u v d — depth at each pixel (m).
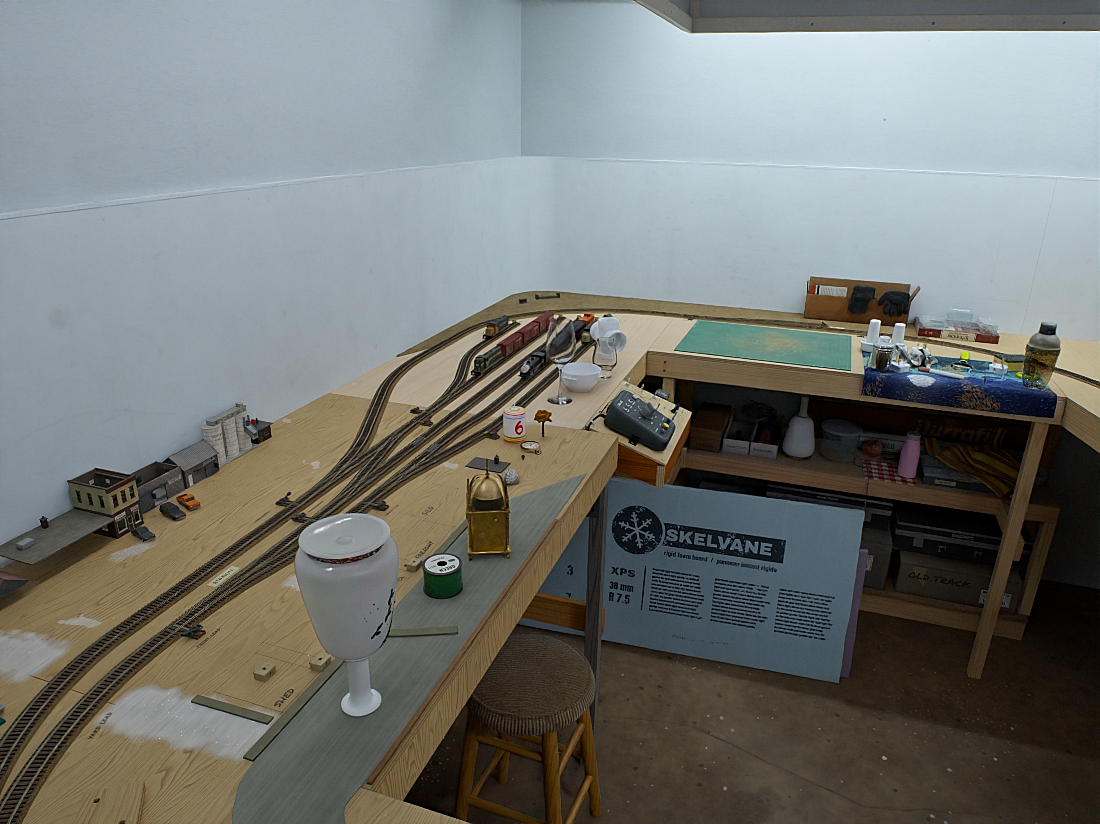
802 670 2.609
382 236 2.310
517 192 3.239
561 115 3.195
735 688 2.564
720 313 3.104
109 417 1.468
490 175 2.988
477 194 2.900
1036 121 2.652
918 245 2.892
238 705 1.006
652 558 2.686
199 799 0.864
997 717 2.444
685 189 3.108
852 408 3.103
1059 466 3.005
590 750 1.969
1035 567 2.728
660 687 2.565
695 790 2.167
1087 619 2.939
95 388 1.430
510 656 1.842
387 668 1.077
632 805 2.116
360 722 0.979
